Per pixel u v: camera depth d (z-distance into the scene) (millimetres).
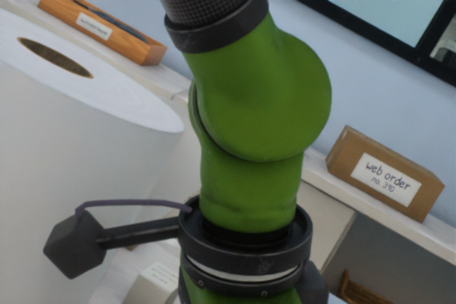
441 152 2413
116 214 562
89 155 521
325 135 2445
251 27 386
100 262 454
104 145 523
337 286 2486
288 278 448
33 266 537
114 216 561
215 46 385
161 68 2364
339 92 2425
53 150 511
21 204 517
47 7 2221
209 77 400
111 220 561
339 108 2431
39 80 499
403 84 2401
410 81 2398
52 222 529
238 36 384
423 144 2416
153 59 2295
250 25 385
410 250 2448
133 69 2083
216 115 402
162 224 458
